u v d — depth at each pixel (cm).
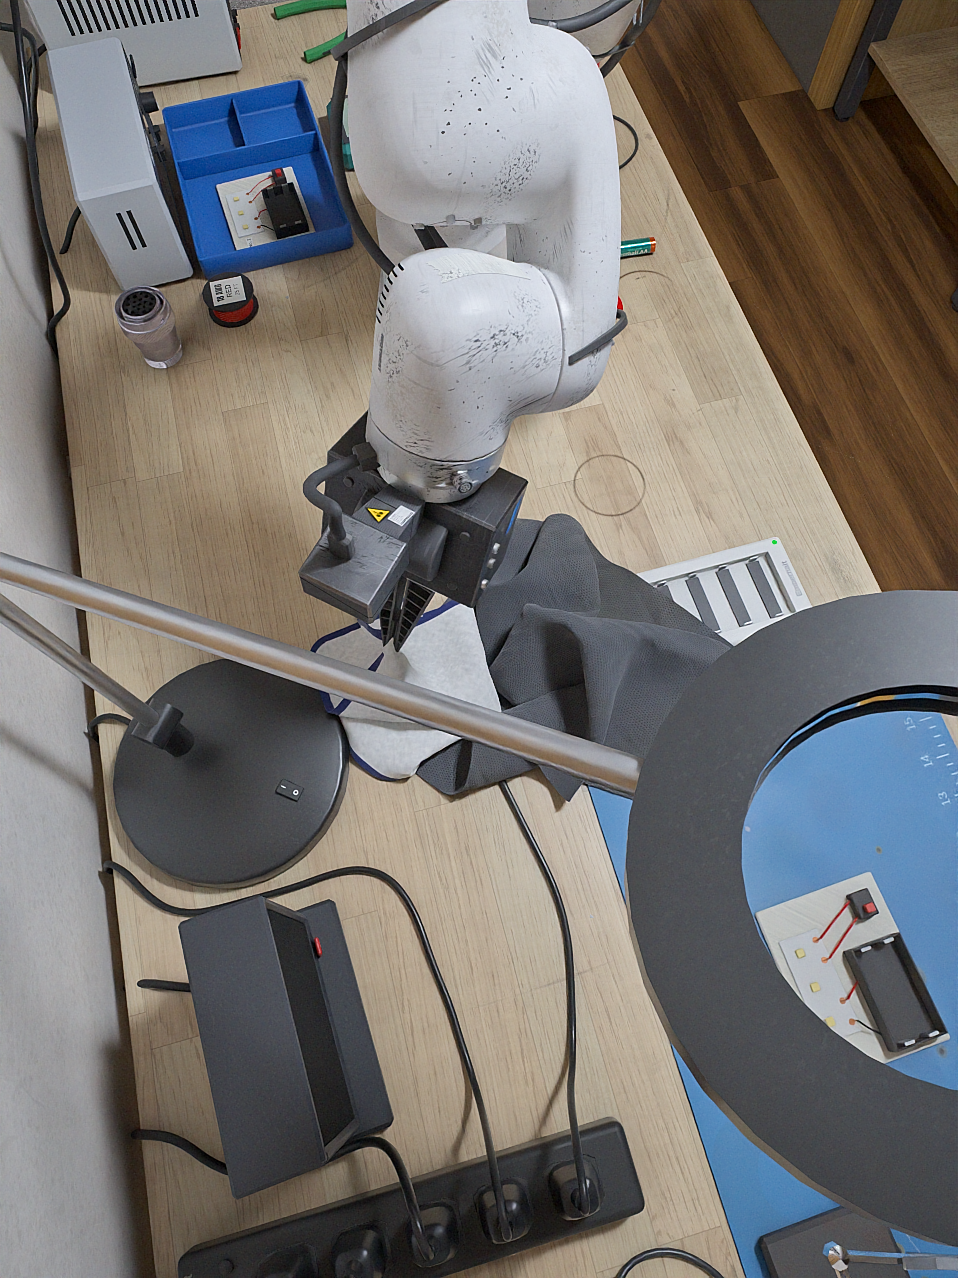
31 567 34.0
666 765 24.3
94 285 84.5
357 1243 49.2
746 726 24.3
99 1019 58.9
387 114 36.6
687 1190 55.4
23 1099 47.3
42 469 74.4
